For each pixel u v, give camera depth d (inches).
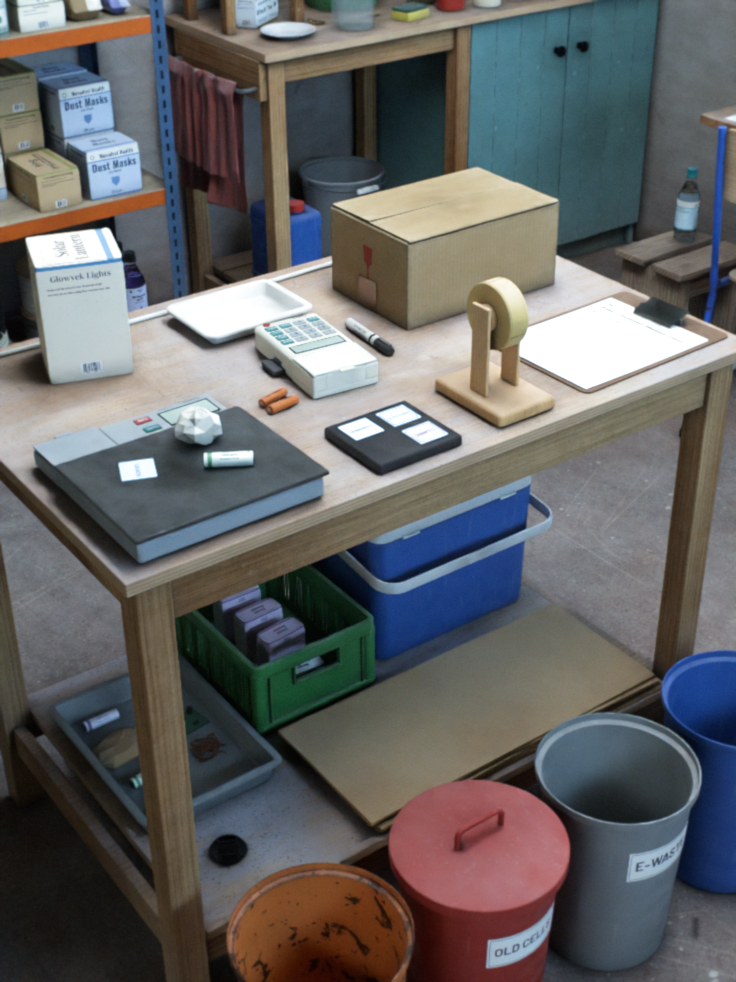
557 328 89.44
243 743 94.64
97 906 93.71
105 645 117.79
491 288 77.38
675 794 88.36
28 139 147.61
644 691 99.22
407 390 82.70
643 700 98.93
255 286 93.81
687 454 91.59
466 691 97.76
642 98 181.18
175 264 153.80
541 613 105.37
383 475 74.47
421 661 102.84
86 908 93.56
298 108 176.05
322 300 93.82
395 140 178.95
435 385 82.30
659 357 85.80
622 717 89.35
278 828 88.69
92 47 156.08
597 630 106.97
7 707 96.93
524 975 80.48
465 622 106.39
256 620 100.46
